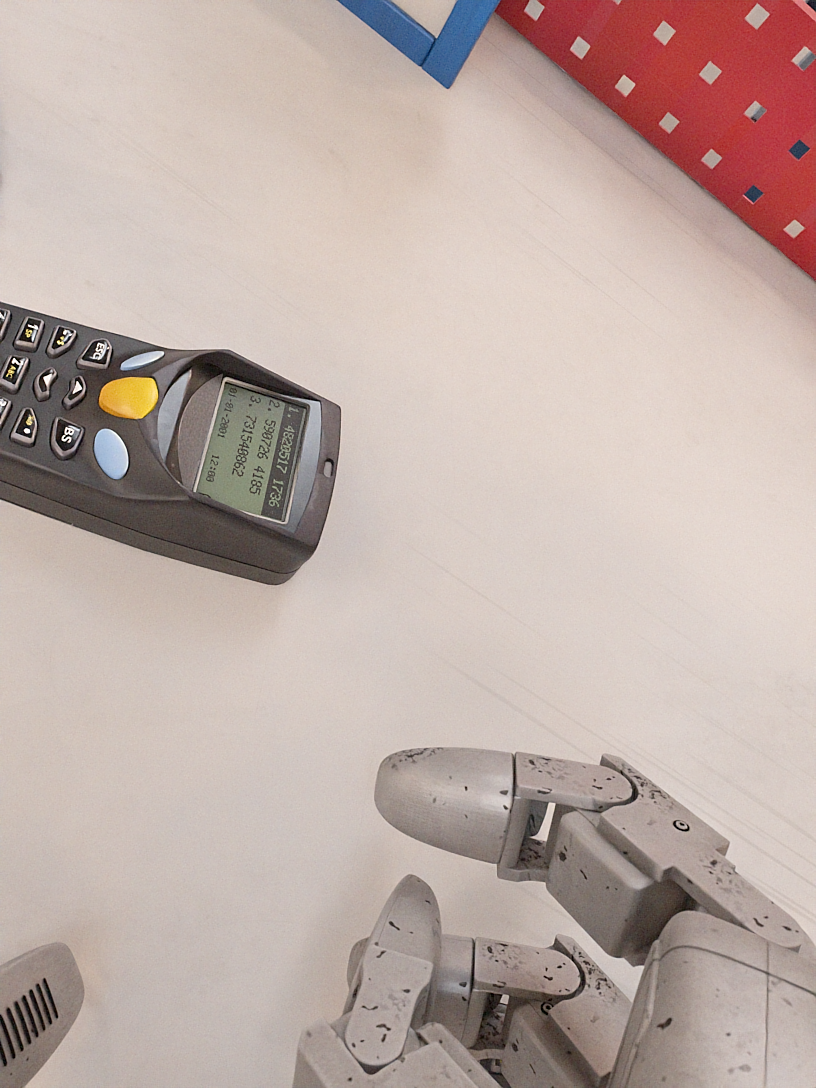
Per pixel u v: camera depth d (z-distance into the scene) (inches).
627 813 6.85
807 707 15.59
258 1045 9.24
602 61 20.42
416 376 14.51
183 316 12.79
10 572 10.10
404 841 10.97
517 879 7.31
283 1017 9.47
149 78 14.53
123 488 9.98
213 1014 9.17
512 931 11.14
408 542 12.98
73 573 10.44
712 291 20.12
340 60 17.20
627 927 6.36
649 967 5.59
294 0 17.32
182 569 11.11
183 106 14.62
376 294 14.89
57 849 9.13
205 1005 9.17
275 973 9.62
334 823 10.64
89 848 9.28
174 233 13.38
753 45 18.91
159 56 14.86
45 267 12.05
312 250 14.61
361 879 10.51
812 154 20.13
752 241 22.07
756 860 13.53
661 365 17.93
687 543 15.95
